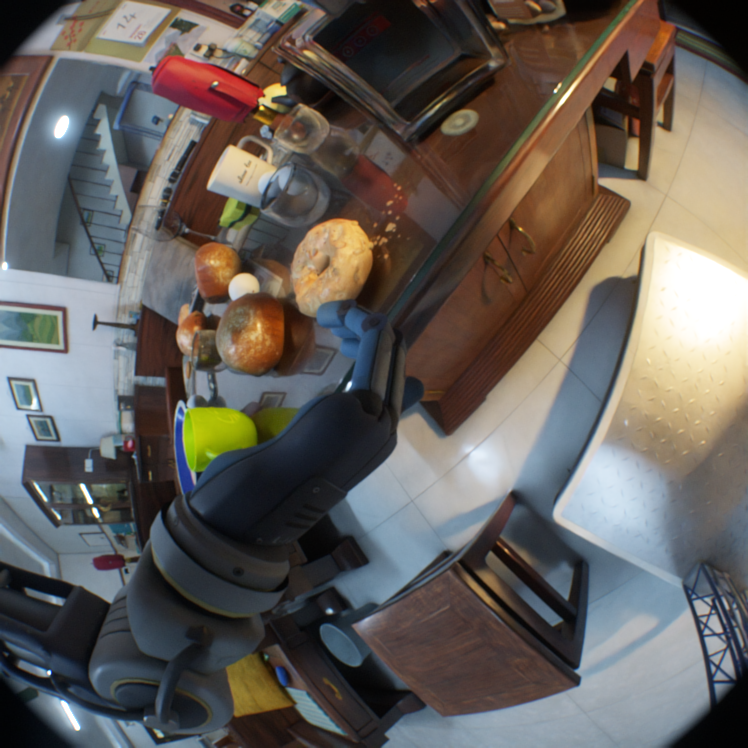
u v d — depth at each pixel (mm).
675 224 308
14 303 561
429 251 185
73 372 1115
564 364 542
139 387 1555
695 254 209
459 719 460
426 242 187
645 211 365
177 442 423
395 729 624
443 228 178
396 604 353
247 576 71
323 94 287
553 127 120
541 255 453
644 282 296
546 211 353
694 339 229
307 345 275
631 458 303
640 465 289
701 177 199
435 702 253
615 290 452
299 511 90
